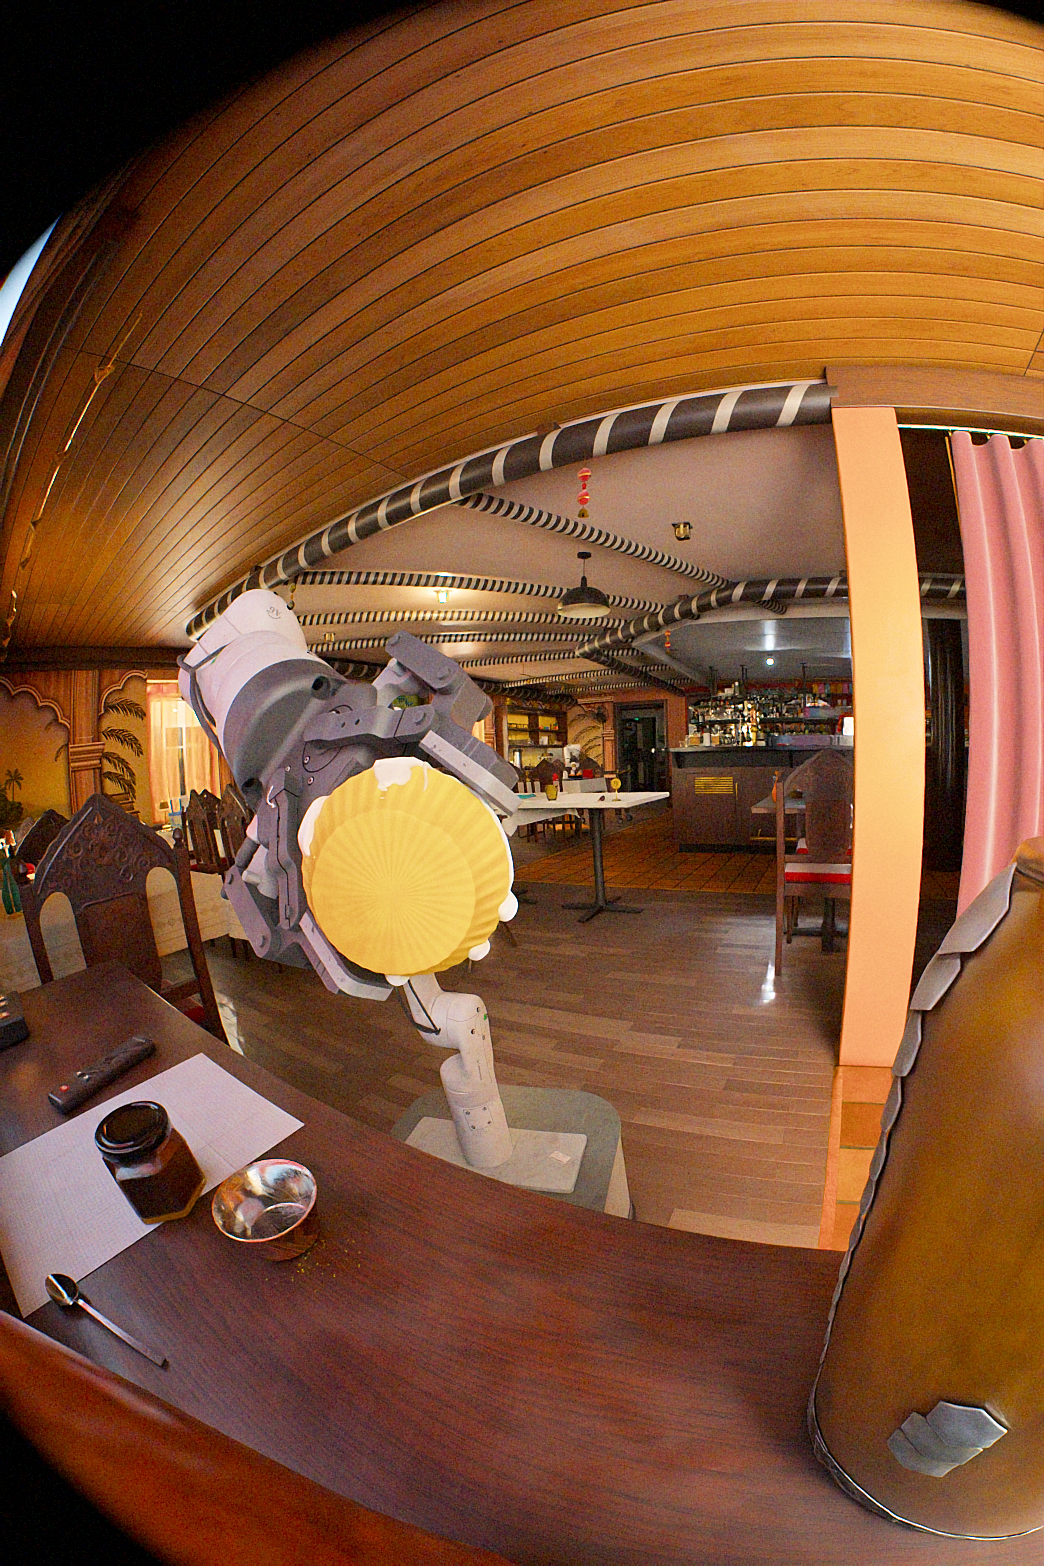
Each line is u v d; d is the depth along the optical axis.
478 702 0.178
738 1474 0.113
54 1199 0.121
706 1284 0.235
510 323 0.908
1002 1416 0.059
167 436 0.761
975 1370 0.068
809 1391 0.158
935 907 3.234
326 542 1.801
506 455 1.498
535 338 0.996
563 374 1.196
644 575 3.368
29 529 0.613
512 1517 0.080
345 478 1.519
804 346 1.082
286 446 1.157
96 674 2.149
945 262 0.625
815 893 2.279
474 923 0.136
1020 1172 0.071
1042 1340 0.058
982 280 0.650
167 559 1.524
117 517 0.983
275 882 0.172
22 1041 0.262
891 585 1.289
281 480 1.356
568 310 0.895
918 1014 0.113
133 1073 0.318
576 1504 0.093
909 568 1.265
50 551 0.838
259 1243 0.181
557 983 2.272
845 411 1.200
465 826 0.136
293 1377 0.117
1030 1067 0.075
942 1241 0.085
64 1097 0.216
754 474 1.967
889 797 1.401
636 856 5.260
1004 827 1.431
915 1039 0.110
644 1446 0.129
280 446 1.141
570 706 10.248
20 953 0.449
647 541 2.755
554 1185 0.737
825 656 6.472
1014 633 1.287
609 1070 1.596
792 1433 0.134
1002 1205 0.073
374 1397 0.126
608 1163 0.812
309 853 0.121
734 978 2.315
